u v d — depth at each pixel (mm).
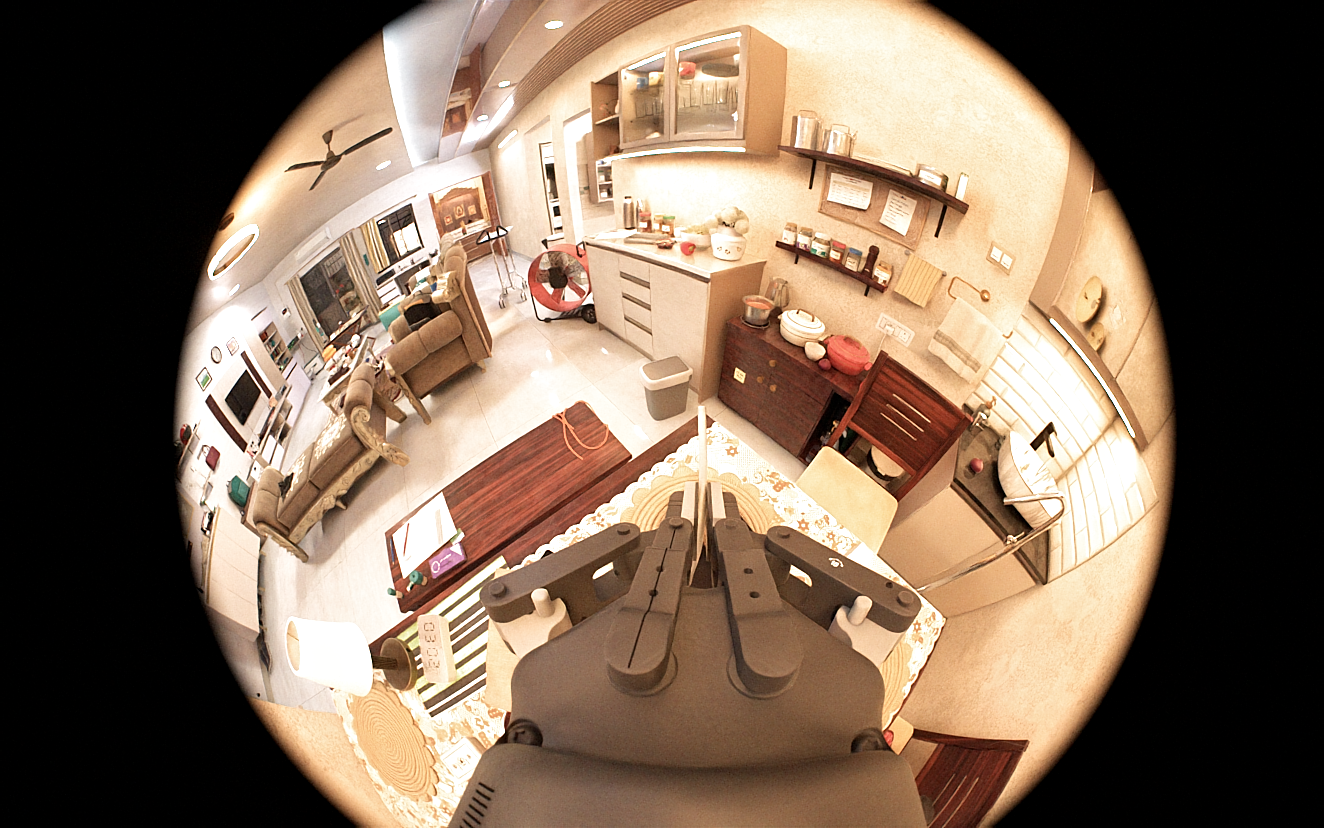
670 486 632
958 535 696
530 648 53
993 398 685
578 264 2221
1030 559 395
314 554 880
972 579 664
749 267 1302
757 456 685
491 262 4673
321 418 1836
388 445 1315
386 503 1293
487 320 2763
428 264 3892
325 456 941
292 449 1480
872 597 57
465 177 3185
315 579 766
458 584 461
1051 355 392
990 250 454
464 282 1435
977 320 613
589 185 2472
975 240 490
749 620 50
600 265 1828
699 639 54
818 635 51
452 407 1857
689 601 66
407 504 1313
